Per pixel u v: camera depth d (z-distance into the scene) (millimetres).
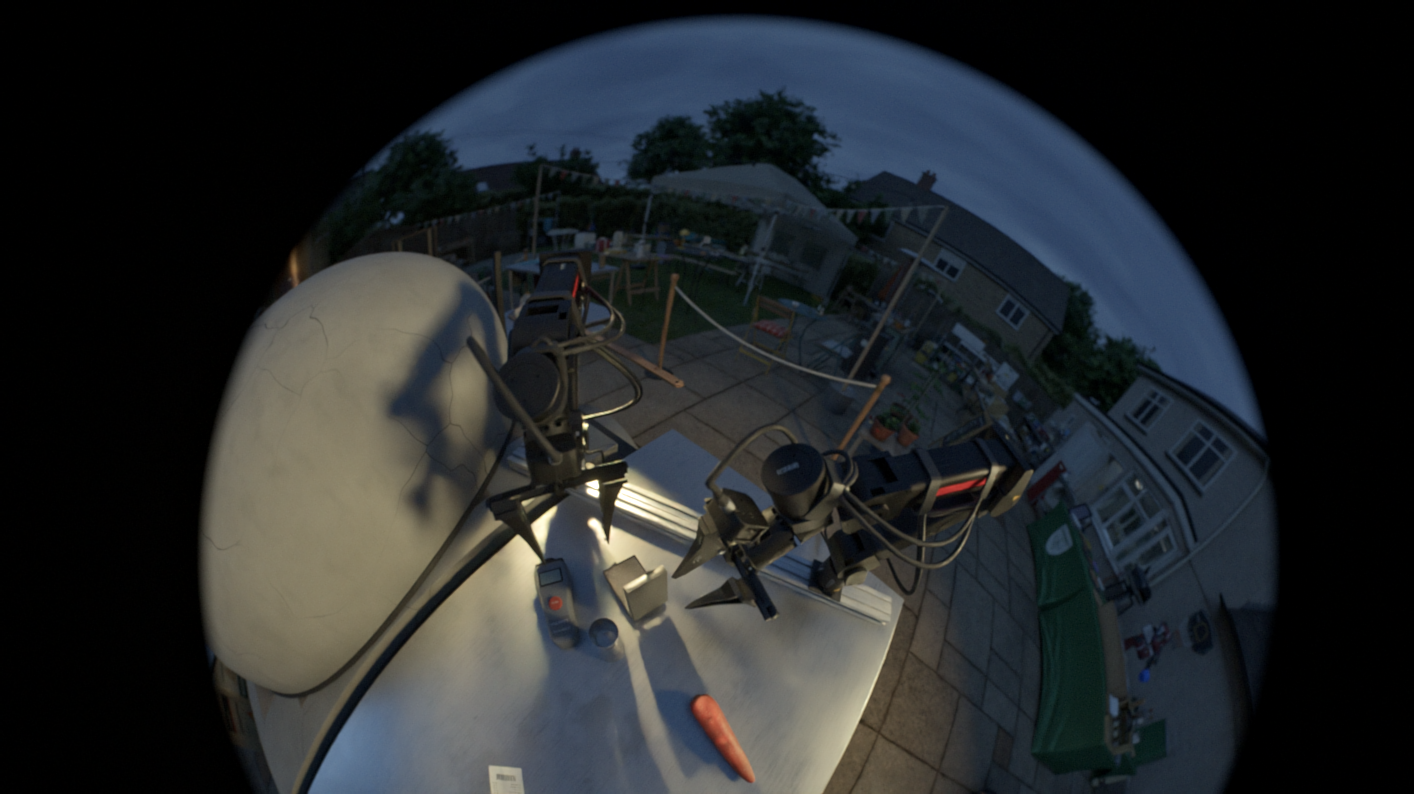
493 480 524
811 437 2662
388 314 170
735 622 529
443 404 327
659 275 4760
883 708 1559
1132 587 2140
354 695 244
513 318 1019
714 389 2653
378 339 170
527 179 4483
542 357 197
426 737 271
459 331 321
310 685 159
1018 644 2195
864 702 514
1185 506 1221
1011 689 1900
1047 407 5894
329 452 149
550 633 400
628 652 453
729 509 265
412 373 248
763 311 4520
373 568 264
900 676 1697
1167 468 1982
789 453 289
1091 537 3273
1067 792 1457
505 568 451
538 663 400
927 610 2028
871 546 448
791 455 287
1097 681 1366
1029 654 2185
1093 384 5015
